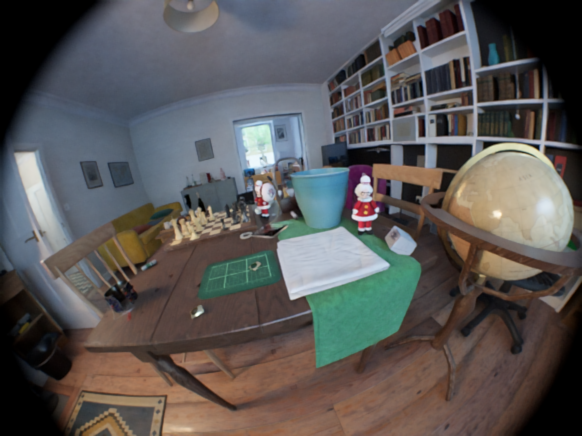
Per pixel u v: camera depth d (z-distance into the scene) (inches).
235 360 31.31
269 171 244.10
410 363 24.25
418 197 78.24
